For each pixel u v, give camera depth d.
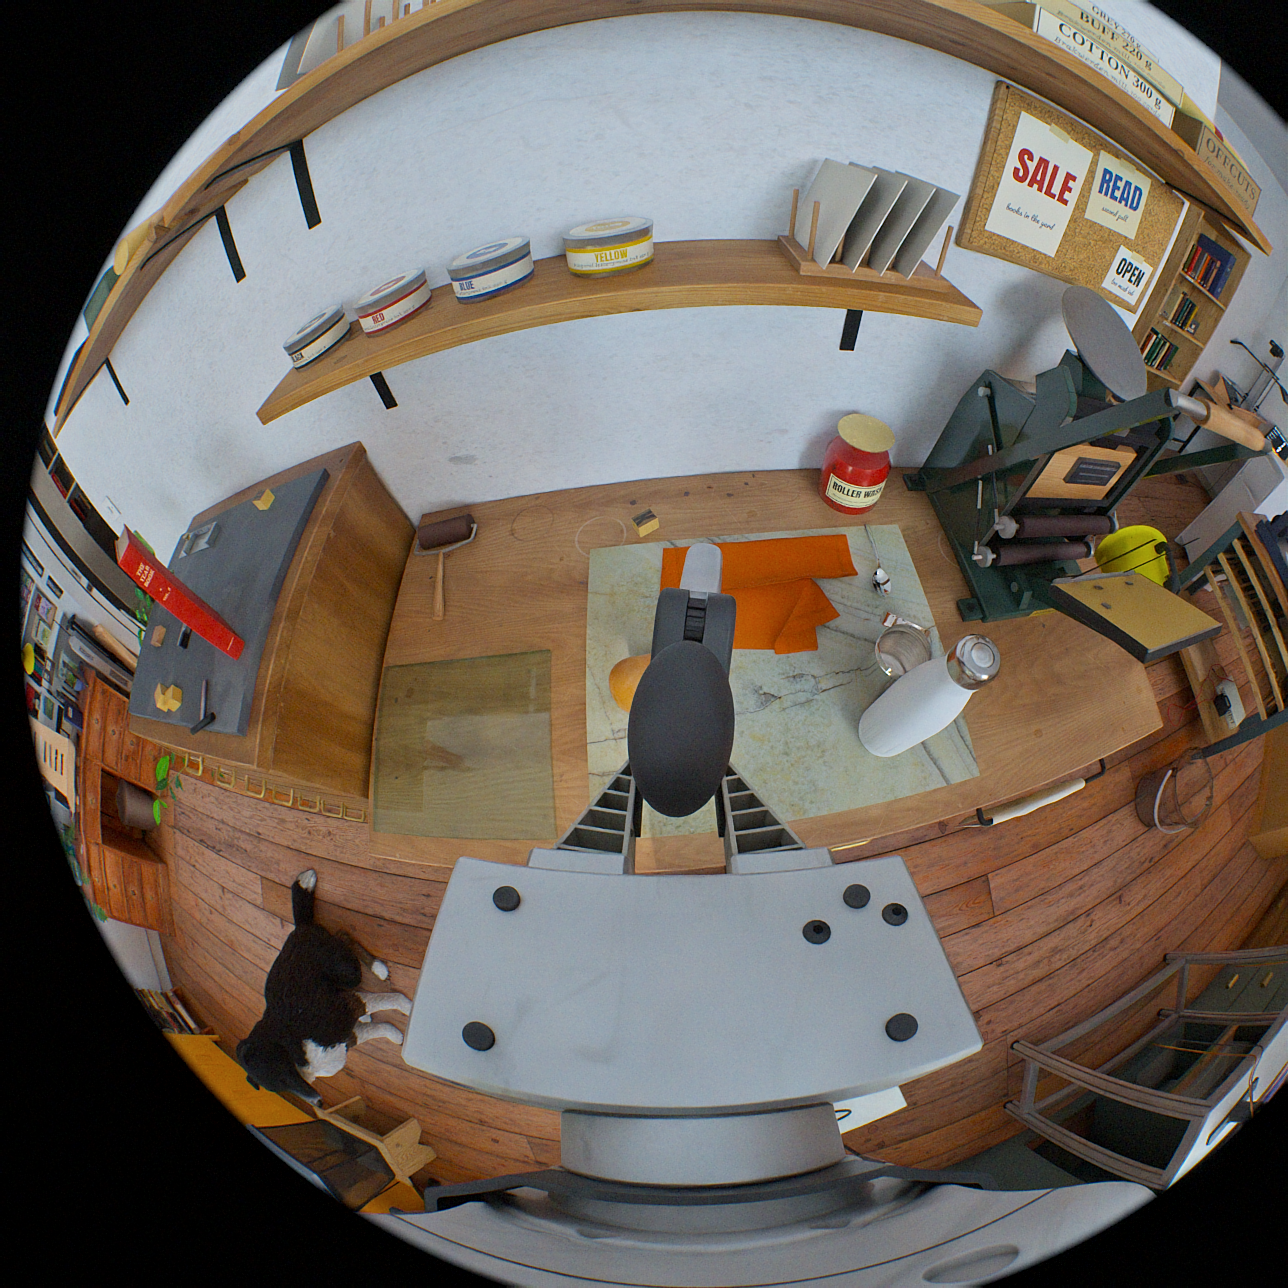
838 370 0.592
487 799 0.468
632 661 0.506
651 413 0.620
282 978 0.392
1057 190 0.296
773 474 0.753
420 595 0.604
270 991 0.320
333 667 0.444
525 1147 0.500
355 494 0.509
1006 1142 0.486
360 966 0.708
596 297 0.309
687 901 0.080
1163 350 1.431
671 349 0.531
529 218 0.330
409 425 0.525
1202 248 0.896
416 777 0.468
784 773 0.512
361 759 0.469
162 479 0.315
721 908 0.079
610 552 0.656
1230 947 0.708
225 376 0.284
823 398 0.637
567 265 0.356
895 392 0.635
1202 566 1.208
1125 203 0.275
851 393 0.632
